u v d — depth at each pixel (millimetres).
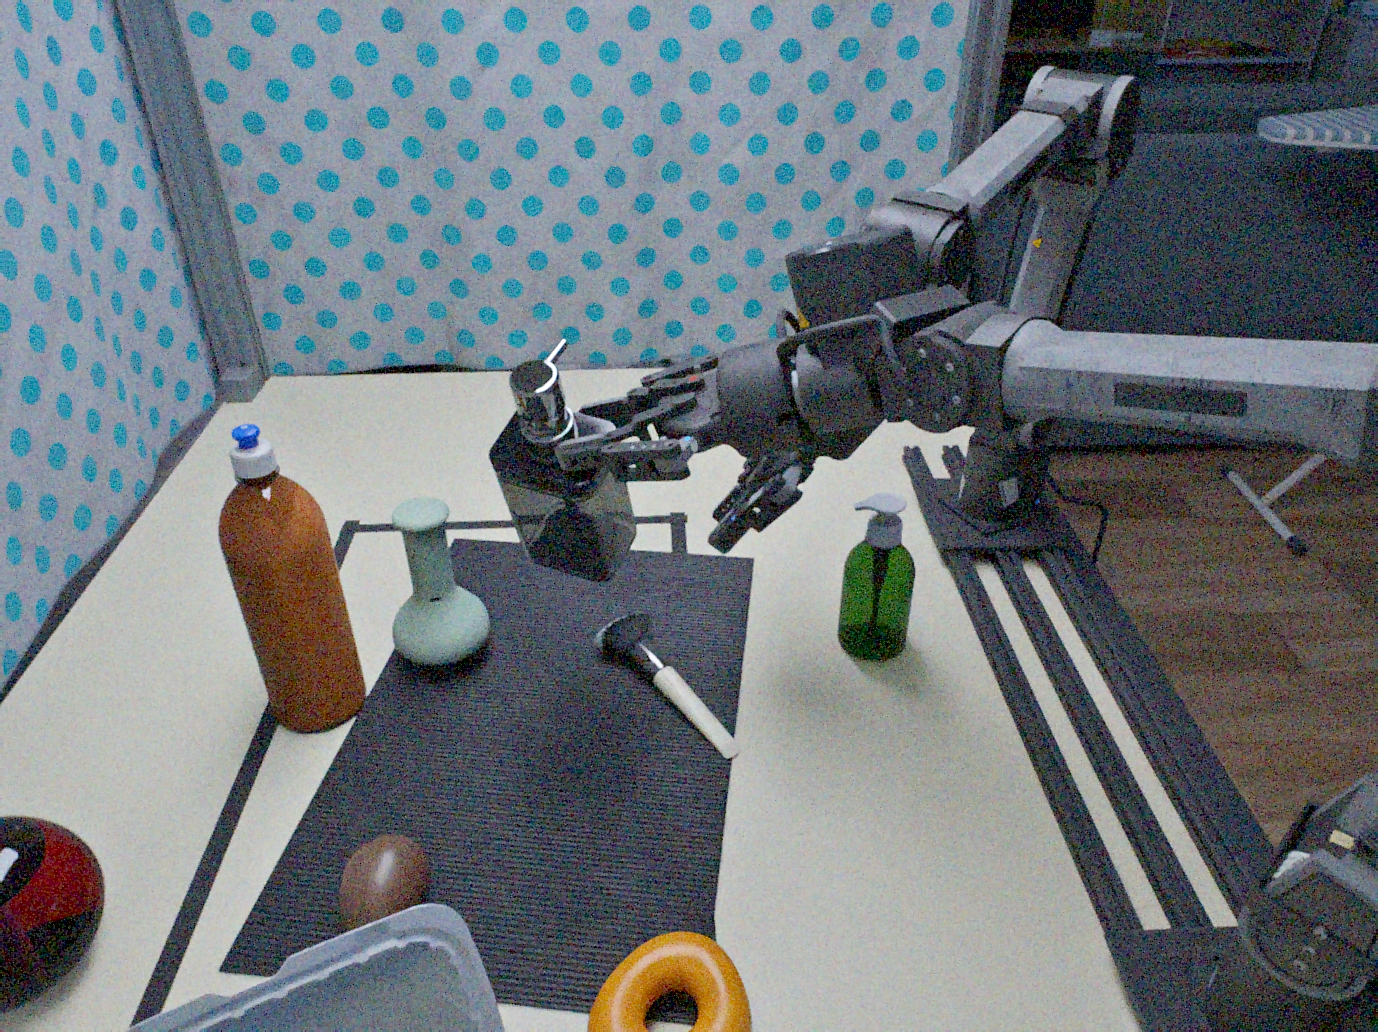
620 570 1050
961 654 944
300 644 807
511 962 683
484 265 1372
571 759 833
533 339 1443
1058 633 938
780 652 947
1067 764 805
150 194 1214
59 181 1043
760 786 813
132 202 1183
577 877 738
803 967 682
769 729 865
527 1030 647
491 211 1334
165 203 1278
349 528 1121
